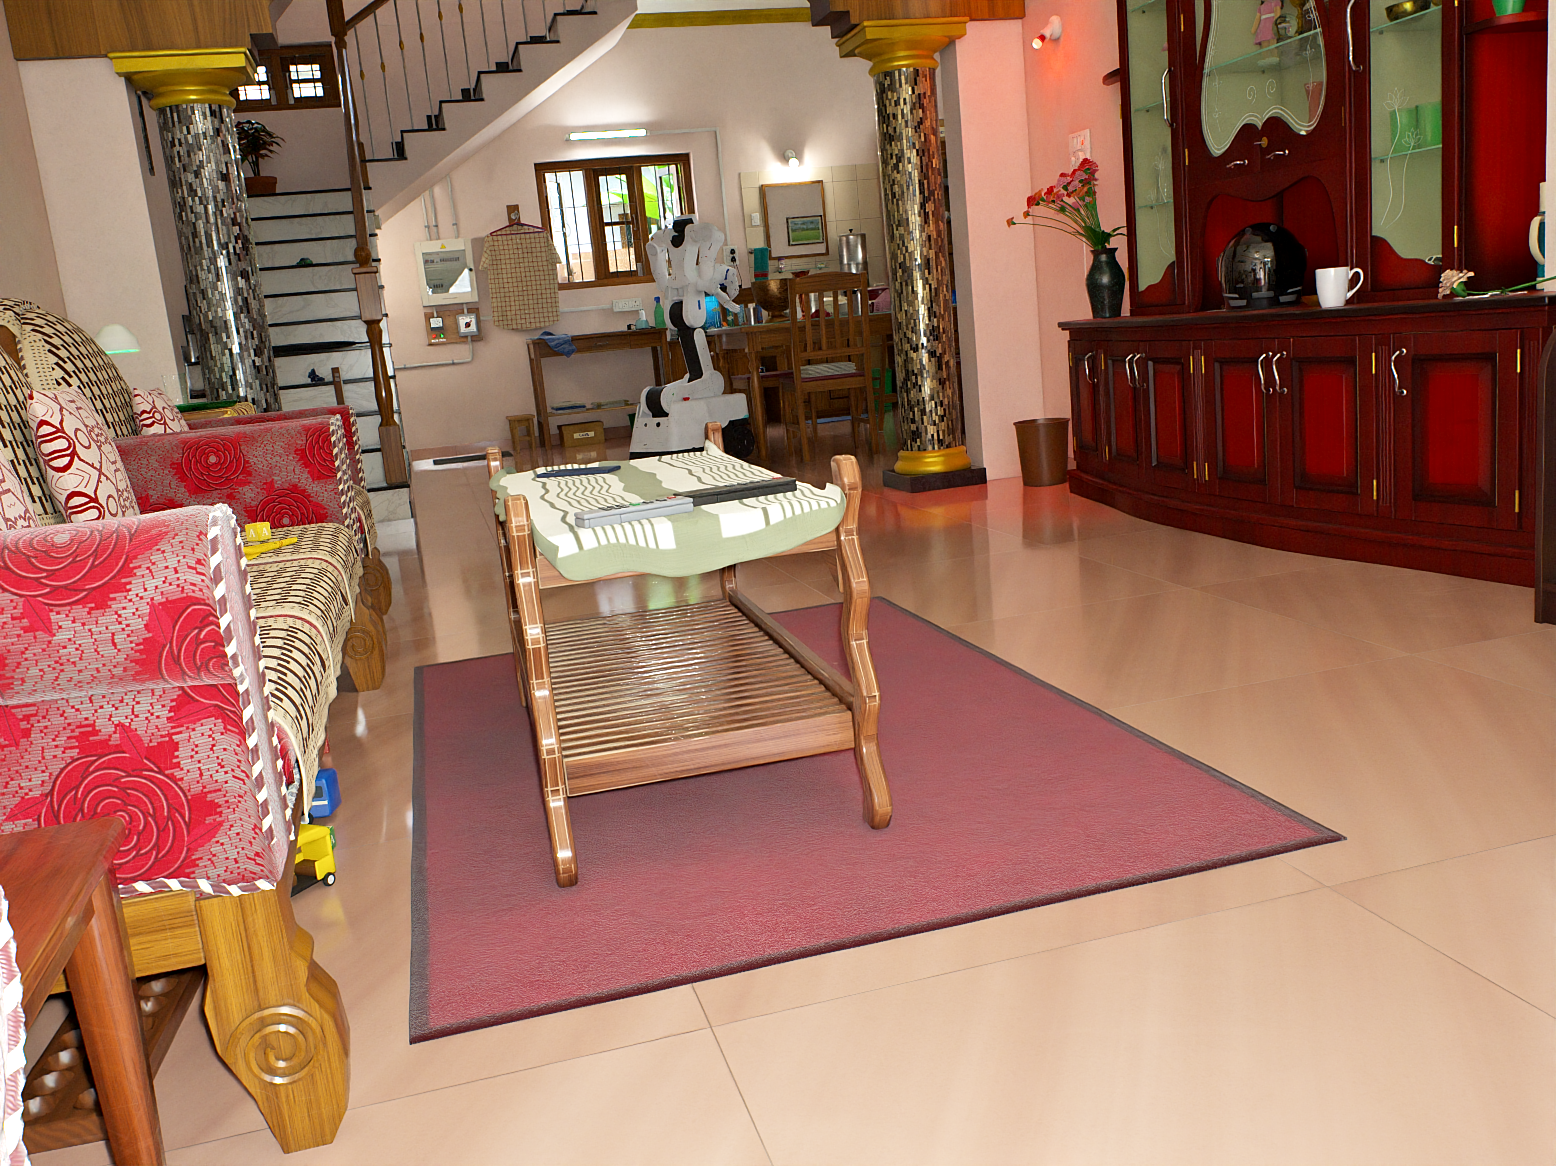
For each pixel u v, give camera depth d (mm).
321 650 1870
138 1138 1125
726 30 10109
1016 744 2318
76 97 4657
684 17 9978
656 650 2526
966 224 5604
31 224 4472
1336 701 2397
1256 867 1756
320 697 1746
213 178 4782
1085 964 1546
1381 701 2373
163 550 1191
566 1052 1464
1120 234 4925
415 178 8720
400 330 9840
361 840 2175
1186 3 4226
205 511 1240
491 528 5817
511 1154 1289
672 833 2061
